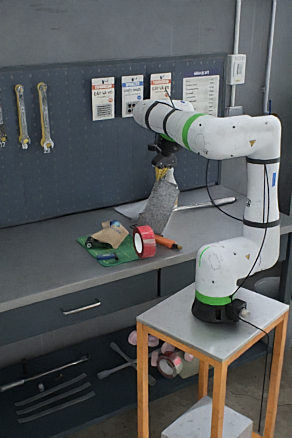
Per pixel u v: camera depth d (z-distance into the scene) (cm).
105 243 216.8
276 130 168.6
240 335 173.1
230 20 265.0
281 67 291.7
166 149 209.3
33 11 217.1
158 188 222.9
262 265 181.0
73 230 236.0
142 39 245.2
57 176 241.4
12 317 186.3
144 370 191.1
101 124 250.0
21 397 241.3
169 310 187.0
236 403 265.9
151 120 188.6
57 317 195.8
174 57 249.2
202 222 243.5
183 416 213.0
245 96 286.4
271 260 182.0
